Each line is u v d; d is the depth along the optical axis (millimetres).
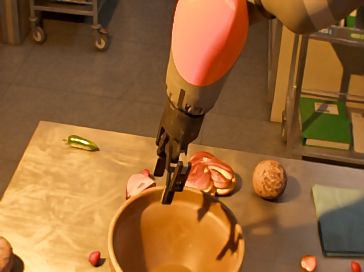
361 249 1347
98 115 3260
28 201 1420
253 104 3422
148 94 3439
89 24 4041
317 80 3147
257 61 3789
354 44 2482
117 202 1437
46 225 1365
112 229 1179
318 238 1381
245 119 3307
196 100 1013
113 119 3240
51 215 1391
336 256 1339
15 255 1290
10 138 3066
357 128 2925
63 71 3577
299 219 1426
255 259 1324
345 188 1501
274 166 1443
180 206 1295
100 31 3709
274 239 1373
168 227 1297
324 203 1461
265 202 1465
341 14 891
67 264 1282
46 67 3602
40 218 1381
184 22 953
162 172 1182
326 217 1423
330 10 878
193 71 983
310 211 1449
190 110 1026
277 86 3201
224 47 951
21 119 3195
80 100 3358
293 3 883
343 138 2791
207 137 3166
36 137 1608
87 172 1513
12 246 1309
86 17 4116
